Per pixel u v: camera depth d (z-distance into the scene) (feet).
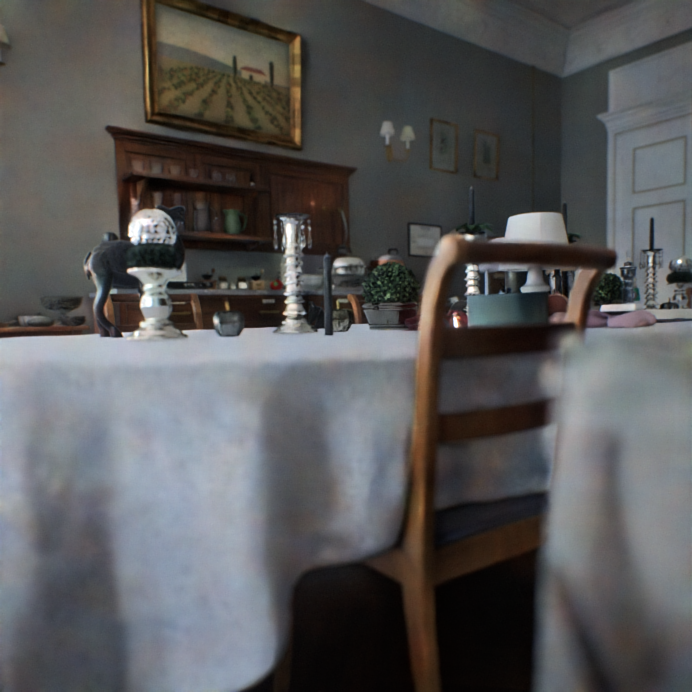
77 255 11.635
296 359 2.435
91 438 2.357
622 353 0.670
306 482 2.548
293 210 14.572
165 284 4.503
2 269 10.878
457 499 3.083
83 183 11.671
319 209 15.044
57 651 2.348
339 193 15.416
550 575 1.061
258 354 2.501
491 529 3.021
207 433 2.284
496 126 19.246
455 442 2.766
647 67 18.968
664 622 0.576
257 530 2.230
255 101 13.834
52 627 2.317
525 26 19.308
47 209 11.299
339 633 4.790
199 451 2.280
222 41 13.255
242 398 2.332
